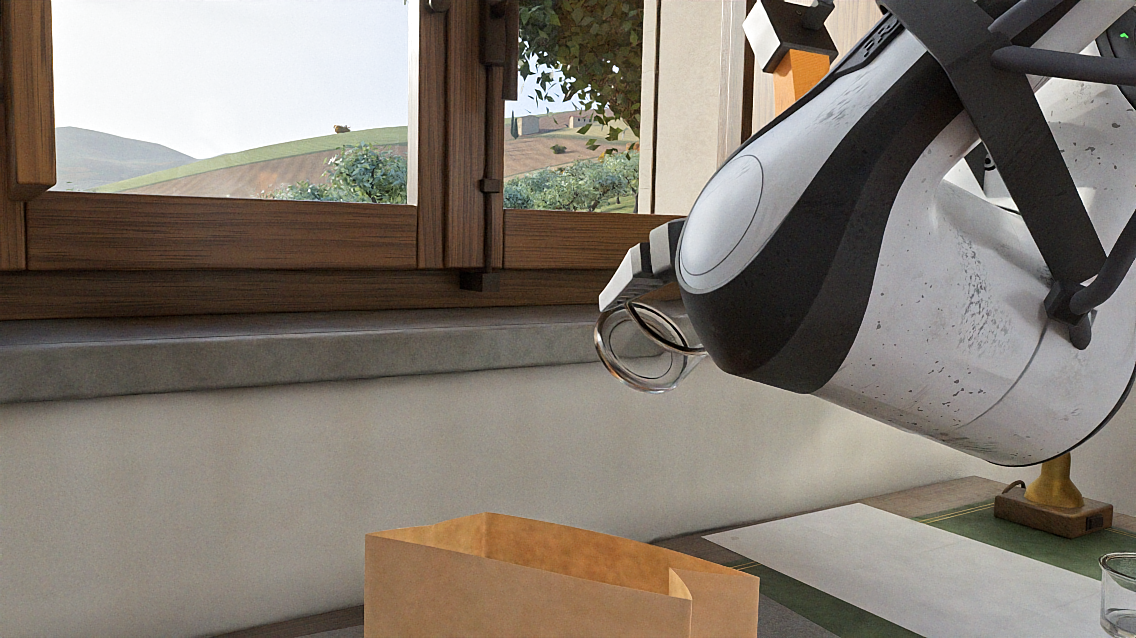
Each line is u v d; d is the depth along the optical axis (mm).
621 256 1189
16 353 666
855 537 1066
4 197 810
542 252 1122
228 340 750
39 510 709
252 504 799
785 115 326
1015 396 320
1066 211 291
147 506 752
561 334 925
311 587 835
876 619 836
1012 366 314
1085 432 333
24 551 706
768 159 311
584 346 942
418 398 877
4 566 699
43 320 864
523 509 954
